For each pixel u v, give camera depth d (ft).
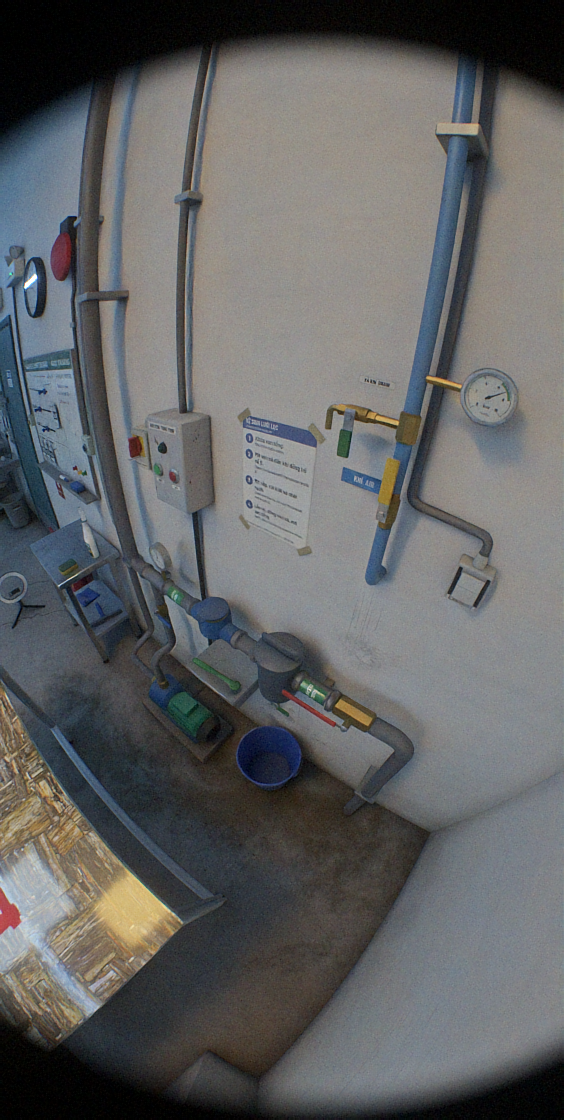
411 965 1.828
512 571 1.758
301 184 1.113
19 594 6.397
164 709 4.955
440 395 1.461
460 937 1.677
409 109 0.594
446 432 1.596
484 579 1.759
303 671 3.029
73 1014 0.637
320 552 2.579
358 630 2.784
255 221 1.375
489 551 1.715
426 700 2.743
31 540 8.850
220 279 1.742
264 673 2.942
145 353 2.521
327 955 2.771
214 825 4.142
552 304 0.955
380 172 0.915
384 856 3.988
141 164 1.302
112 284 2.255
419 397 1.381
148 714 5.411
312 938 2.966
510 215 0.797
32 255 2.710
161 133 1.053
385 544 1.946
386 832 4.295
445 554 1.974
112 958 1.084
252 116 0.848
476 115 0.498
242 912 3.173
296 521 2.549
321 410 1.942
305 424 2.060
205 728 4.587
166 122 0.970
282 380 1.969
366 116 0.696
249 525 2.902
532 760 2.346
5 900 1.101
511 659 2.038
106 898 1.420
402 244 1.136
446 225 0.848
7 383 5.901
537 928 1.117
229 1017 1.889
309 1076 0.956
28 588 7.258
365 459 1.959
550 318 0.998
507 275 0.989
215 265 1.690
